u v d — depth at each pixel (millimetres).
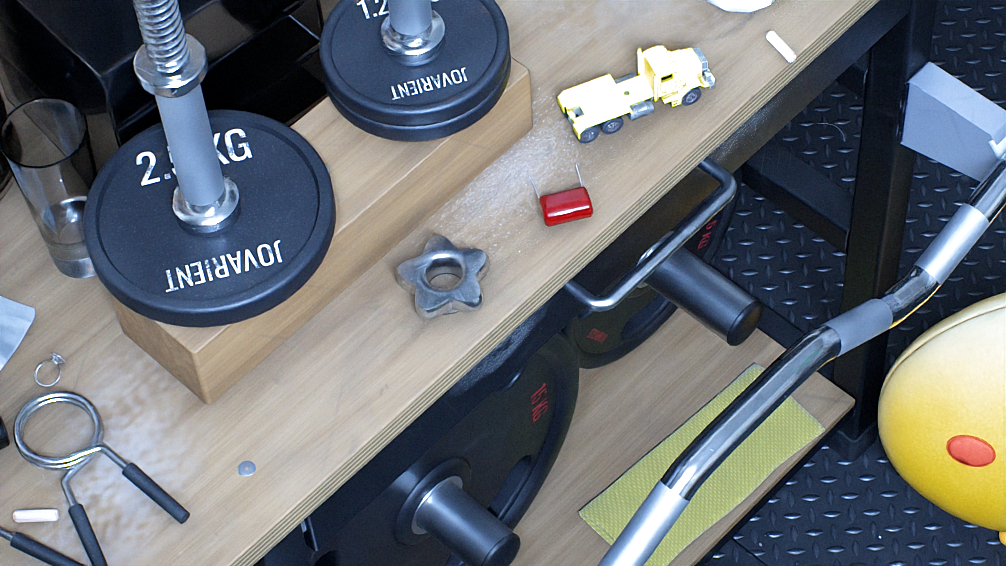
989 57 2840
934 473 2344
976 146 1998
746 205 2731
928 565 2456
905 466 2367
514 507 2257
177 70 1446
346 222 1593
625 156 1696
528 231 1662
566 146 1704
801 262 2682
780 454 2393
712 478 2381
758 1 1760
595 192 1679
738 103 1719
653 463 2395
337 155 1626
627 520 2357
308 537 1655
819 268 2676
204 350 1545
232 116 1579
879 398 2366
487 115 1651
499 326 1621
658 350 2476
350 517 1676
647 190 1679
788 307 2648
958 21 2875
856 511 2497
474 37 1613
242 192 1547
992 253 2677
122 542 1535
